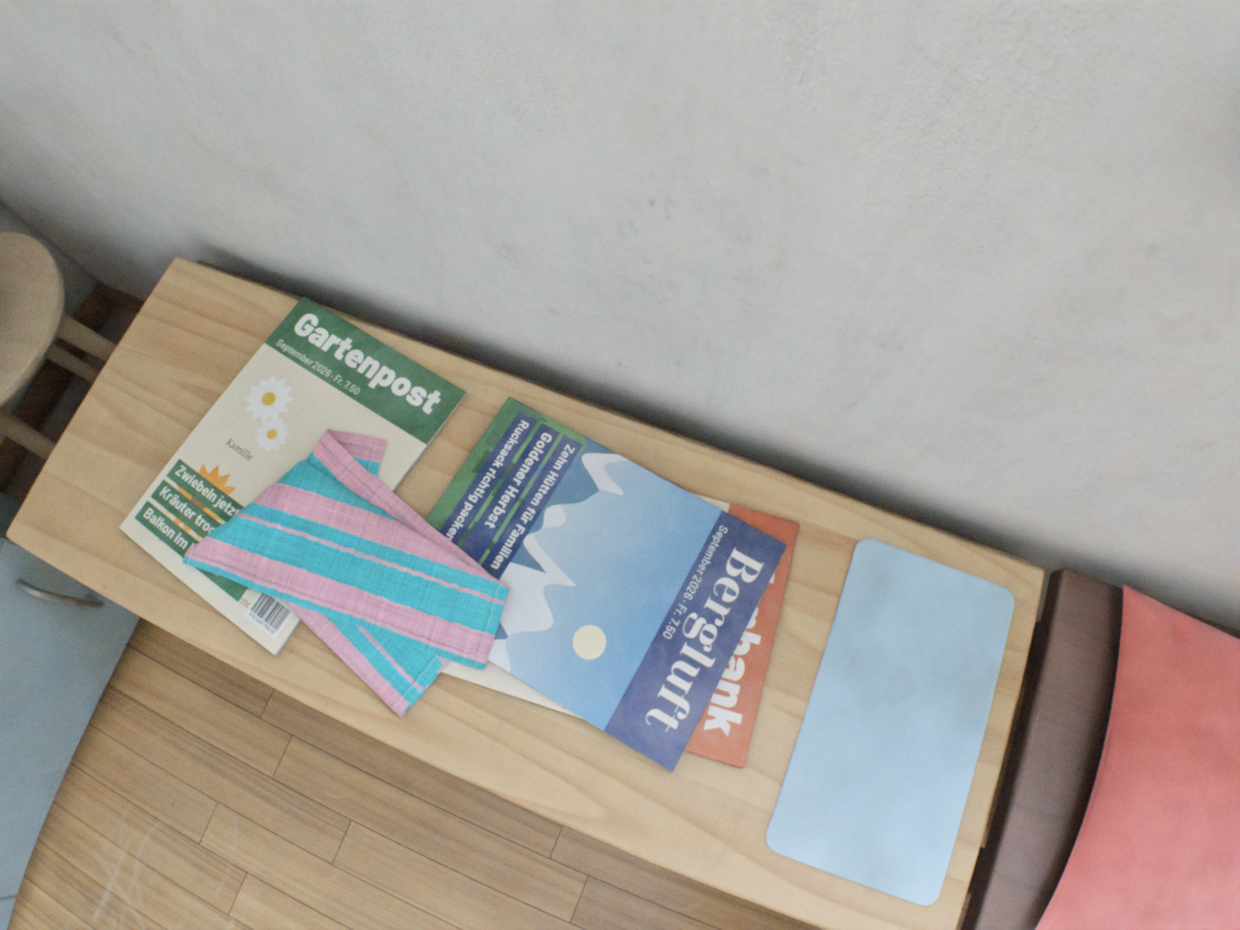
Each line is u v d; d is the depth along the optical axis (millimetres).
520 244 540
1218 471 443
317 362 731
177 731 1030
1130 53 234
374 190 548
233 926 934
